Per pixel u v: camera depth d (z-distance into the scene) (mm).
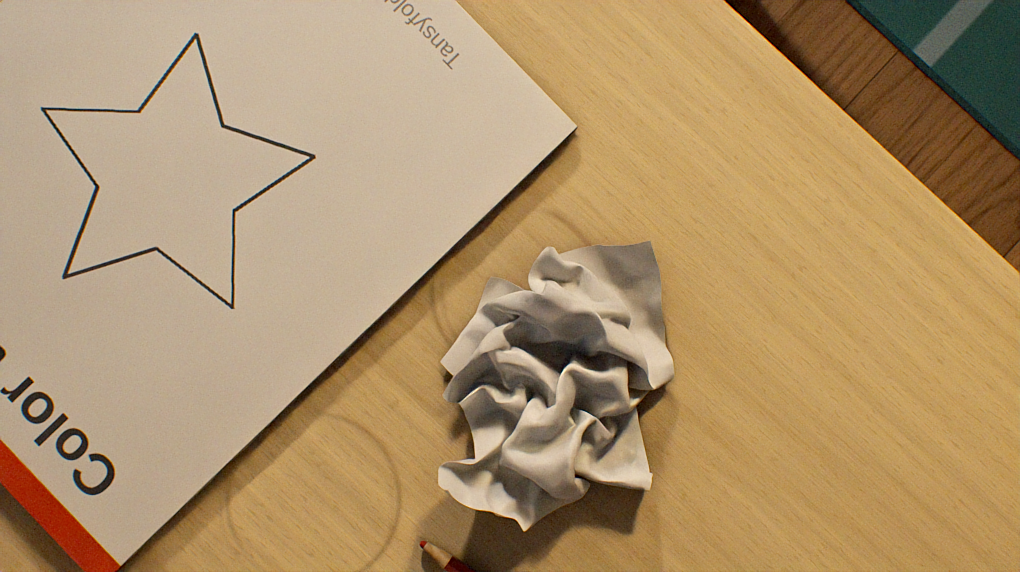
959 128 1135
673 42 554
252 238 543
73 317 542
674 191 552
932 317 550
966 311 550
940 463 548
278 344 541
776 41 1138
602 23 554
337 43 546
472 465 539
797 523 547
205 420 540
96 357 541
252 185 544
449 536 546
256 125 545
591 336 527
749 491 547
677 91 553
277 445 548
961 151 1135
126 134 544
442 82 545
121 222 543
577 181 552
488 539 546
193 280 542
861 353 549
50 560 546
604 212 551
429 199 543
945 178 1134
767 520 547
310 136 544
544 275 540
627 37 554
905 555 546
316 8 546
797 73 554
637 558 546
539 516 530
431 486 547
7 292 542
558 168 552
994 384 549
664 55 554
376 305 542
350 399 549
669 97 553
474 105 545
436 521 547
